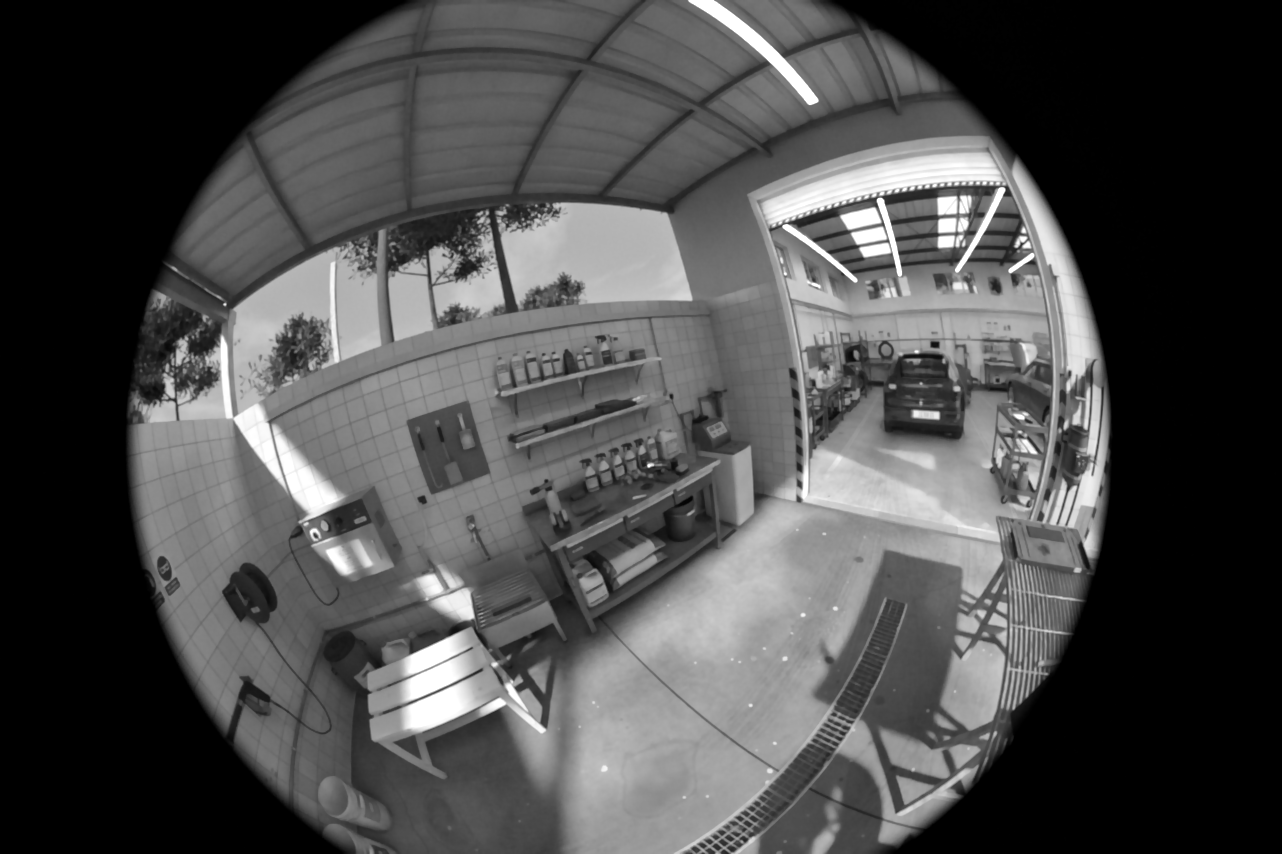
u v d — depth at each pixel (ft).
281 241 2.009
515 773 2.386
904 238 11.327
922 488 6.457
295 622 2.697
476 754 2.665
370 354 4.546
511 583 6.538
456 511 5.990
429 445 5.514
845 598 4.558
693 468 7.186
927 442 8.988
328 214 2.634
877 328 21.820
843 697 2.503
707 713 3.339
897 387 9.882
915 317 17.132
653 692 4.077
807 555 6.452
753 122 3.682
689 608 6.120
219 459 1.634
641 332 8.322
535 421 6.894
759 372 9.010
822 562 5.962
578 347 7.302
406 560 5.300
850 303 23.550
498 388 6.320
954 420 7.173
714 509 7.753
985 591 1.557
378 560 4.164
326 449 4.120
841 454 11.447
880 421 13.692
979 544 2.968
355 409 4.492
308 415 3.773
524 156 4.467
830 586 5.106
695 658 4.657
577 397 7.436
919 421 9.001
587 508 6.217
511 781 2.197
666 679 4.321
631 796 1.973
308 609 3.459
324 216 2.584
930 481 6.507
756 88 2.270
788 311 7.581
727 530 8.866
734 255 7.926
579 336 7.282
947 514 4.712
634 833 1.246
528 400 6.747
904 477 7.588
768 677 3.645
